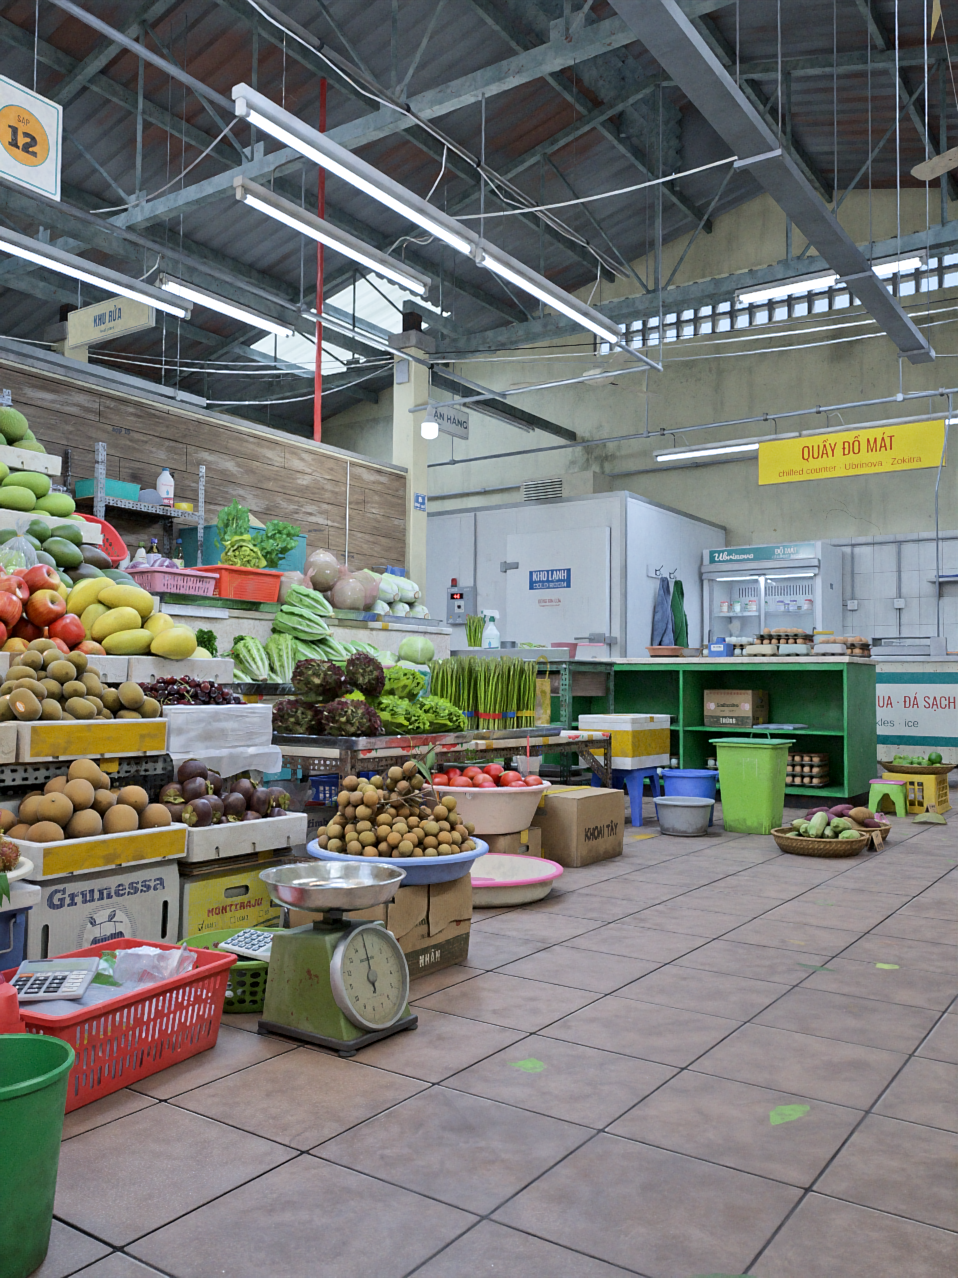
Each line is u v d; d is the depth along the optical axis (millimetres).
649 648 6111
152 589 3769
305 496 7088
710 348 10751
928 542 9446
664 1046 1853
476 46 7832
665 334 11195
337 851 2290
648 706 6734
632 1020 1995
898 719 7056
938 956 2503
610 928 2757
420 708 3682
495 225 10142
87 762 2140
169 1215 1249
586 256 10898
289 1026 1869
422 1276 1126
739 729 5779
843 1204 1292
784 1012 2056
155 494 5813
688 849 4124
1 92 3027
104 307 6641
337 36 7442
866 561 9749
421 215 3868
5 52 7044
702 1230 1227
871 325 9835
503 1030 1931
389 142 8657
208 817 2246
